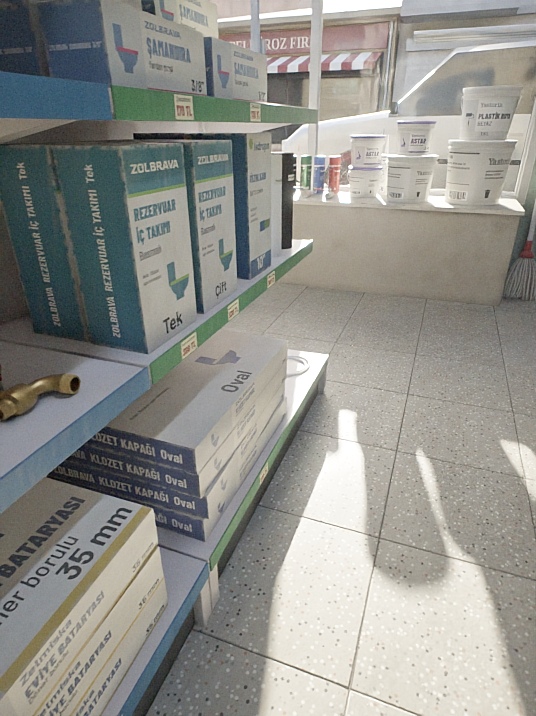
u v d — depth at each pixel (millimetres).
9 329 791
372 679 771
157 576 684
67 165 609
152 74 605
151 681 724
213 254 848
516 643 823
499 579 939
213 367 1004
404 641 827
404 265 2431
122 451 821
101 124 980
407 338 2010
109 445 828
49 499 663
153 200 650
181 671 783
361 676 775
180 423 815
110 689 613
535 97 2299
